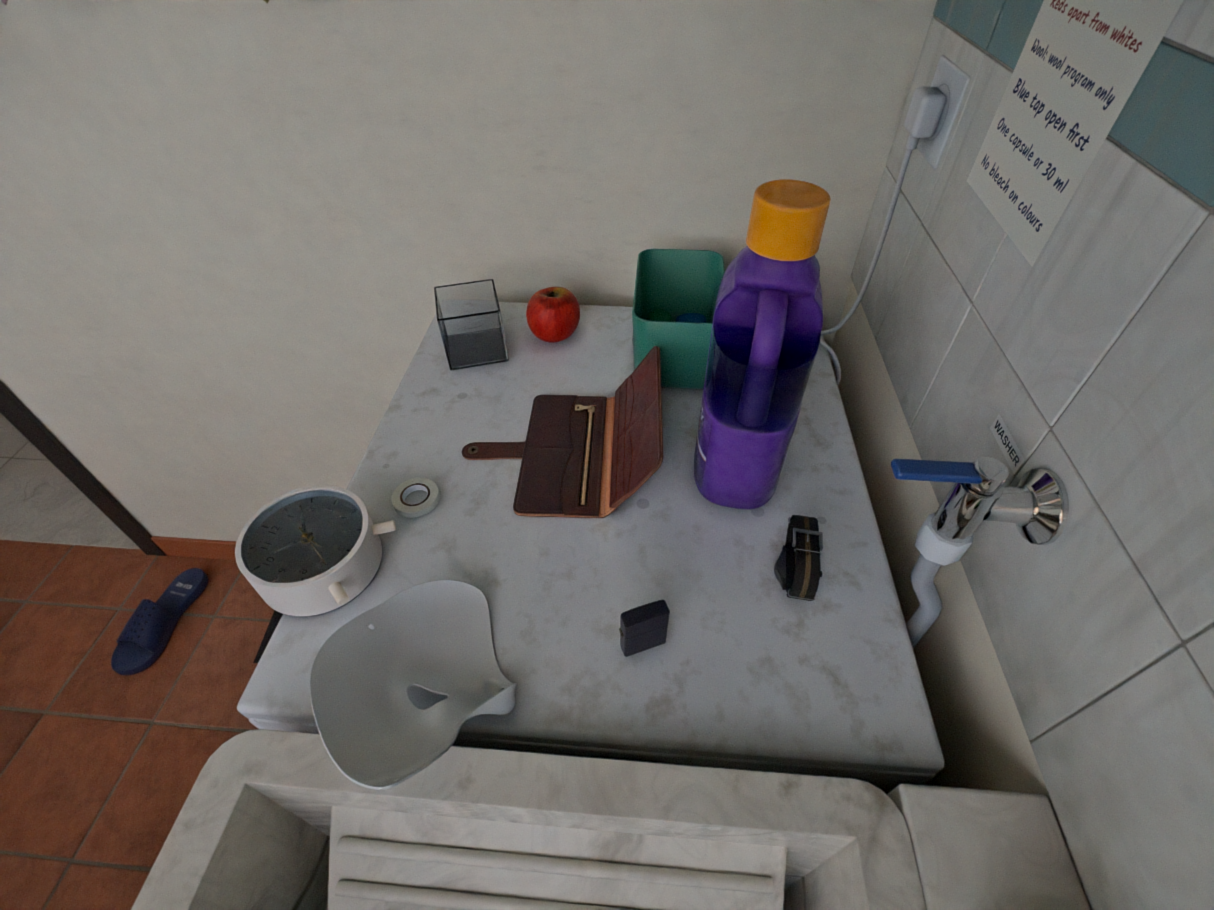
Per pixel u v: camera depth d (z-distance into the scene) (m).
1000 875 0.359
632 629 0.454
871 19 0.626
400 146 0.761
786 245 0.441
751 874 0.407
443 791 0.393
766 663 0.484
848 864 0.383
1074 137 0.391
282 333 1.000
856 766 0.440
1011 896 0.351
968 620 0.503
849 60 0.655
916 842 0.372
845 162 0.733
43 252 0.919
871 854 0.367
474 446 0.653
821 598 0.525
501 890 0.418
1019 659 0.422
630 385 0.666
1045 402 0.408
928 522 0.434
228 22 0.674
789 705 0.460
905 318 0.645
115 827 1.133
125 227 0.876
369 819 0.423
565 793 0.392
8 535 1.613
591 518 0.588
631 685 0.472
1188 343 0.300
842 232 0.798
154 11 0.671
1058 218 0.403
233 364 1.061
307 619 0.513
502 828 0.417
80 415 1.196
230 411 1.152
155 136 0.775
